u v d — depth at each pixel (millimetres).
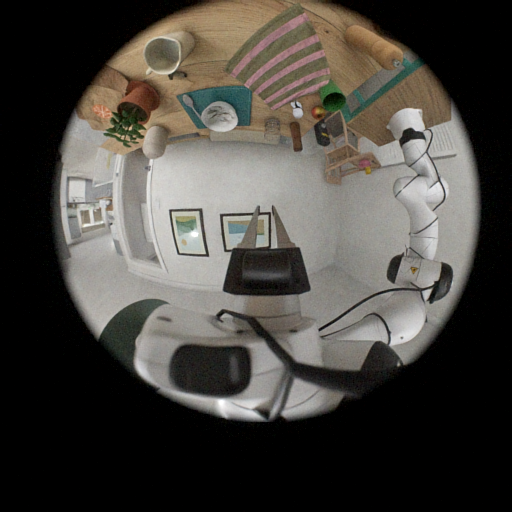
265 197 929
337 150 745
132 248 549
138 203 828
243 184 868
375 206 706
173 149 635
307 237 1100
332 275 997
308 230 1094
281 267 62
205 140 727
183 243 735
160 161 602
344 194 1180
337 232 1266
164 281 637
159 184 629
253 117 317
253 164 875
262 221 929
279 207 973
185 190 726
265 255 72
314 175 1063
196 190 758
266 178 918
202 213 788
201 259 802
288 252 89
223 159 799
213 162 777
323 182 1108
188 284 743
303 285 59
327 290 770
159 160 596
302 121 328
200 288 776
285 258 68
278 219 163
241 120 325
